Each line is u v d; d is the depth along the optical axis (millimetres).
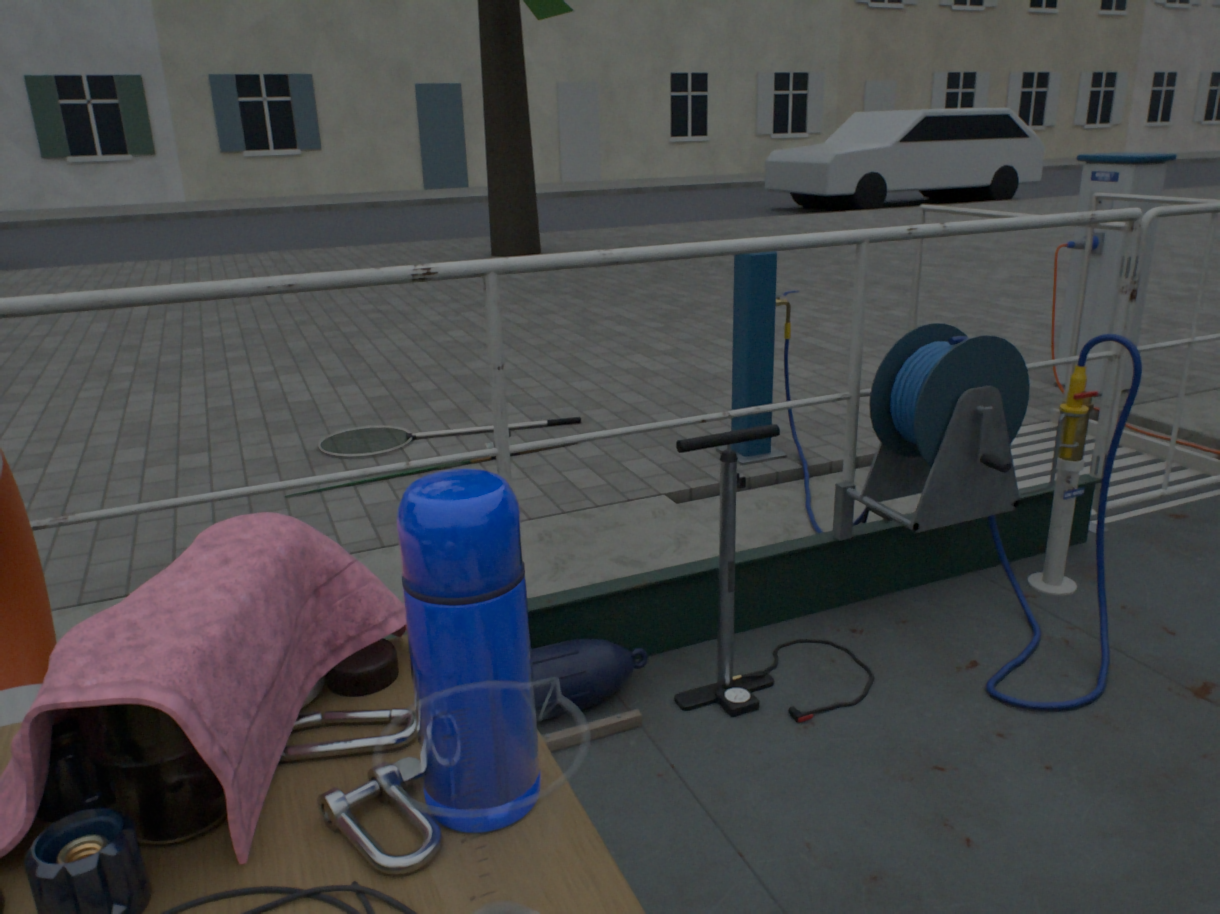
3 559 1146
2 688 1152
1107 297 4092
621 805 1758
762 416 3515
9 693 1151
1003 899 1523
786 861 1614
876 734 1942
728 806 1748
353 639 643
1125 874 1566
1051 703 1995
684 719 2008
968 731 1943
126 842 461
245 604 540
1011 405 2120
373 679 651
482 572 471
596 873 491
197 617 513
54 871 441
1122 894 1526
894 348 2130
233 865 503
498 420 1902
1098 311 4145
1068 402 2095
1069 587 2506
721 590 1999
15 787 529
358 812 540
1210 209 2565
